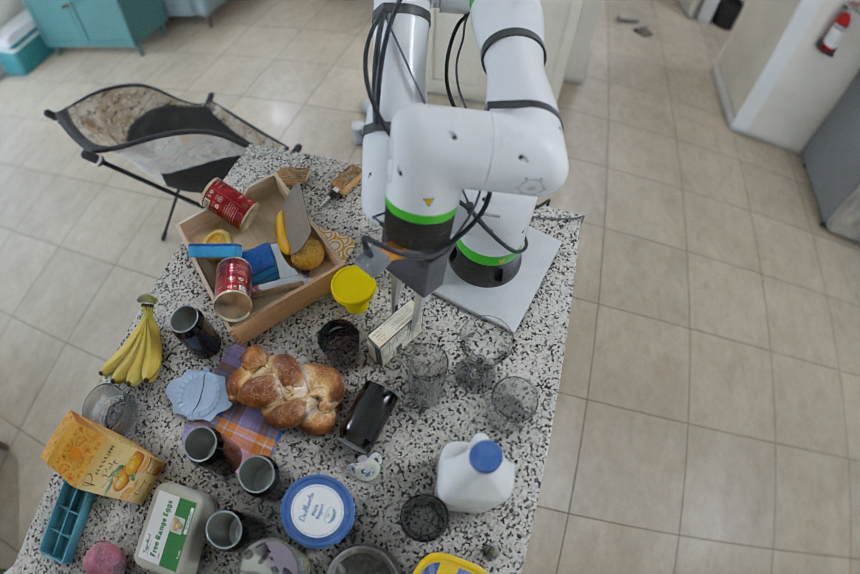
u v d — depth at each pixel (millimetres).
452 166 550
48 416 1682
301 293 885
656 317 1966
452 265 959
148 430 791
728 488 1564
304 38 3137
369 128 765
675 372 1828
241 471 678
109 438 601
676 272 2093
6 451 1585
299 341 893
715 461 1624
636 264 2113
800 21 1953
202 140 1417
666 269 2101
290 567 562
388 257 637
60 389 1749
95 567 597
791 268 2121
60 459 553
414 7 729
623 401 1767
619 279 2068
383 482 759
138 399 821
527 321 919
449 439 798
